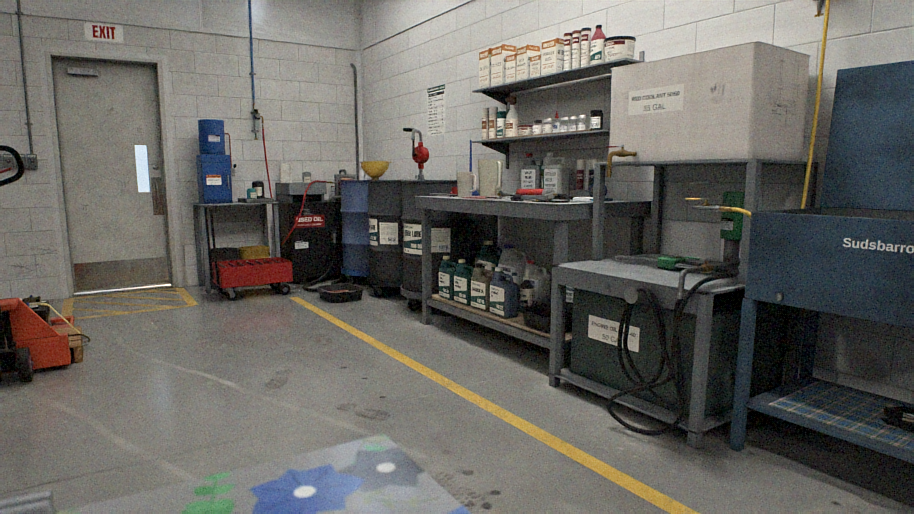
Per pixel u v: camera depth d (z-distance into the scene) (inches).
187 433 91.10
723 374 90.57
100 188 200.42
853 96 87.50
